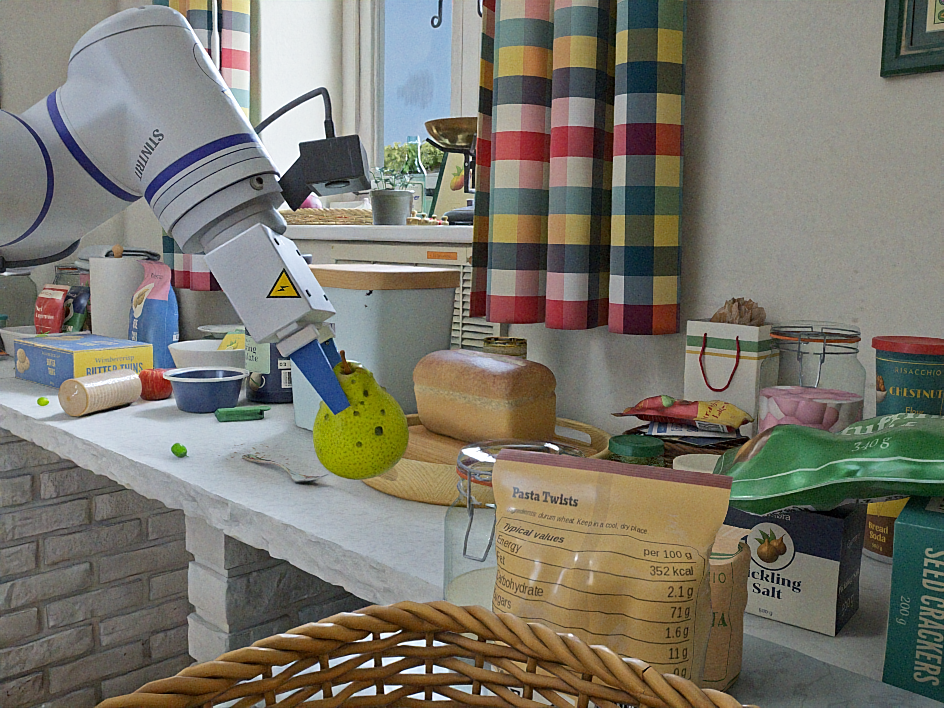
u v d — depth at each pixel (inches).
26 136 23.82
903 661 23.01
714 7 47.59
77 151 25.36
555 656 12.89
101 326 78.95
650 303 47.22
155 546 79.70
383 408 26.50
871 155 42.49
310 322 27.34
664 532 17.00
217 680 11.75
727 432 39.67
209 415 57.61
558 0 47.74
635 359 52.93
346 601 48.34
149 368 68.43
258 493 40.39
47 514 72.35
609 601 16.56
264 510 37.96
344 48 84.41
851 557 27.38
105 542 76.23
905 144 41.38
